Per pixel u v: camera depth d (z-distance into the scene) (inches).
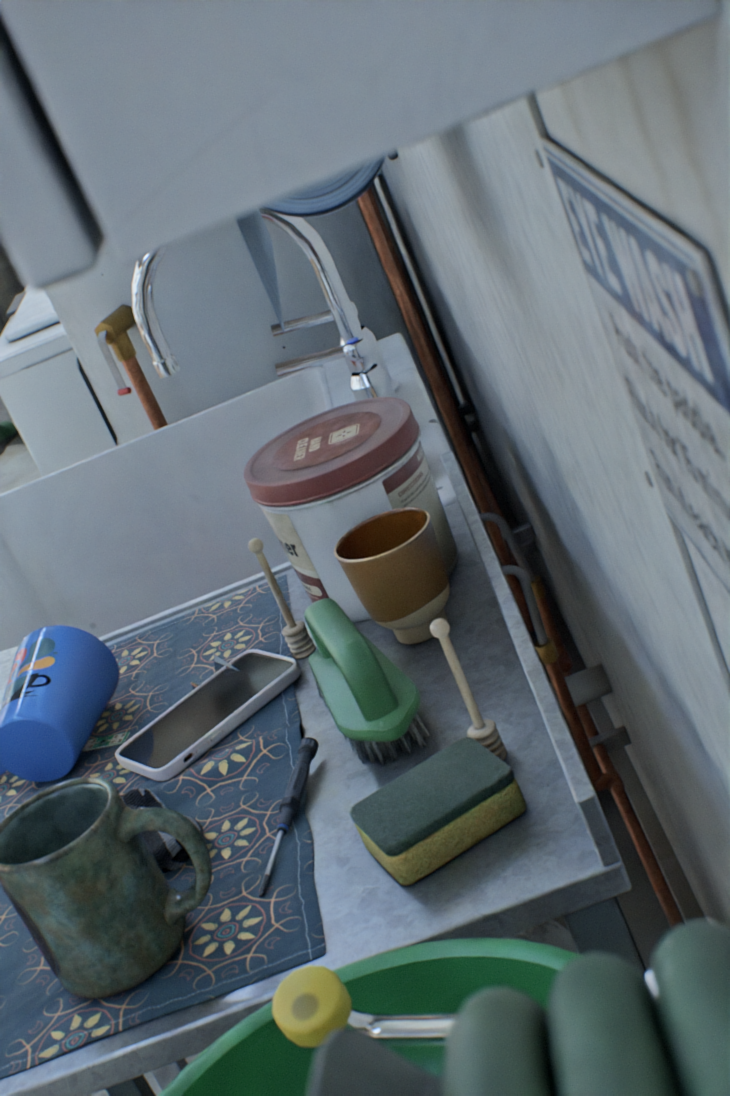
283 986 26.87
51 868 34.94
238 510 79.89
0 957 40.35
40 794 37.85
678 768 49.22
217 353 80.84
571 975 11.99
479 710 42.15
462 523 53.60
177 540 80.24
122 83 11.57
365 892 36.80
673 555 26.96
